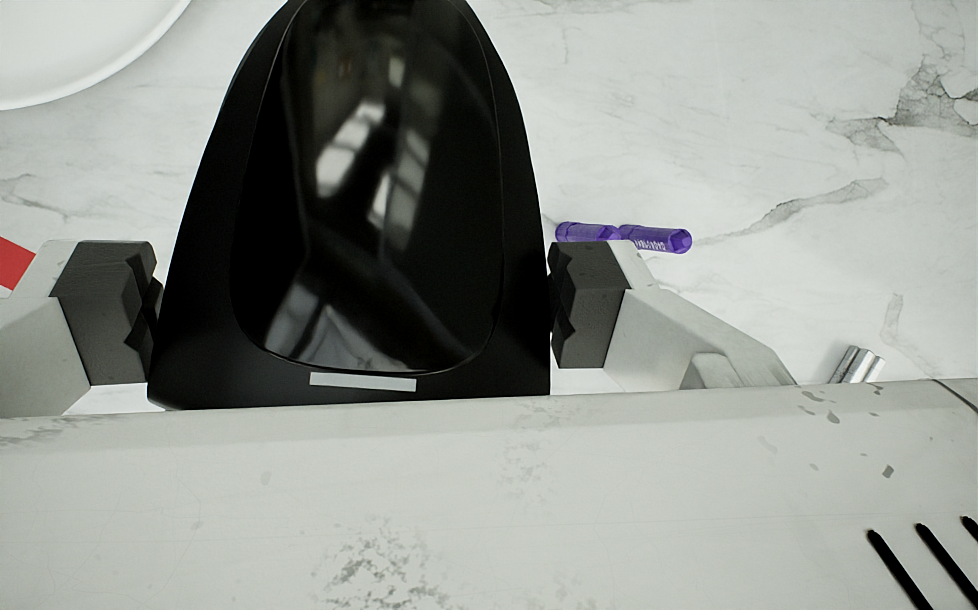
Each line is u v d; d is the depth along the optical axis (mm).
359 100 116
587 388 508
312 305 104
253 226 108
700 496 67
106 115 432
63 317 97
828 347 534
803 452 73
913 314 541
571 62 471
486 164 121
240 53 439
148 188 442
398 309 106
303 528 60
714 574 61
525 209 124
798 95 500
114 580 55
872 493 70
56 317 96
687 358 104
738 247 510
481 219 117
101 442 65
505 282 117
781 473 71
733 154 499
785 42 493
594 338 116
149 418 69
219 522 60
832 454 73
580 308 111
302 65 120
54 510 59
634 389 116
